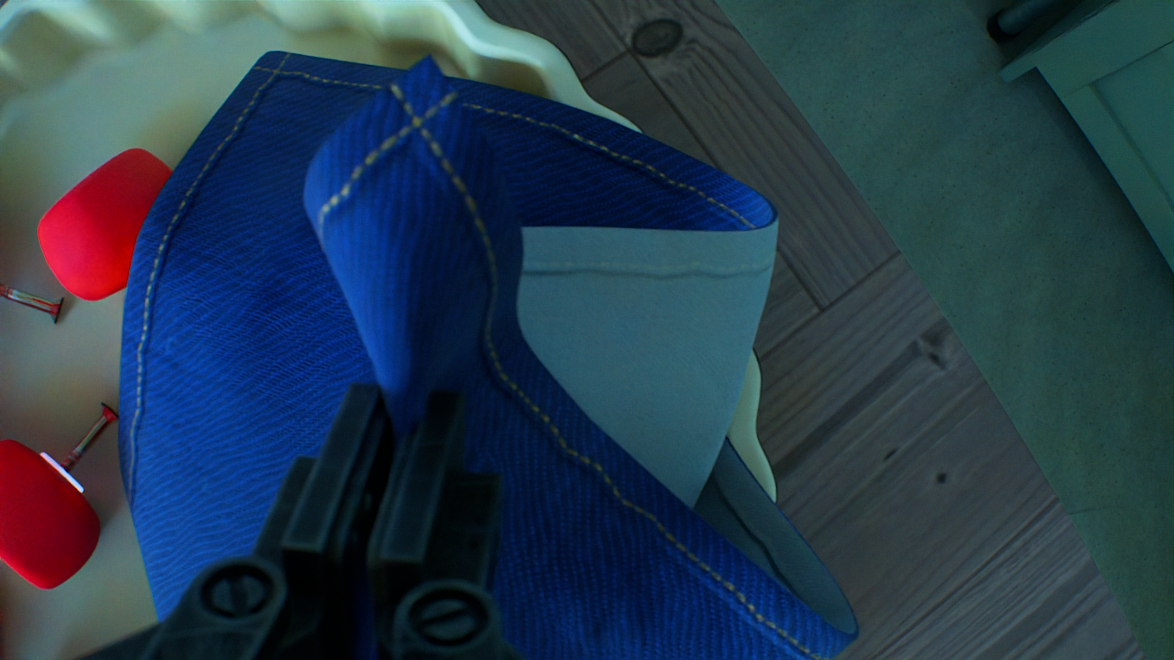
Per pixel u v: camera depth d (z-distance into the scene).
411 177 0.122
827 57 1.008
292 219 0.180
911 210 1.005
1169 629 1.002
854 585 0.239
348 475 0.116
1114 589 0.999
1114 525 1.003
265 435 0.179
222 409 0.180
